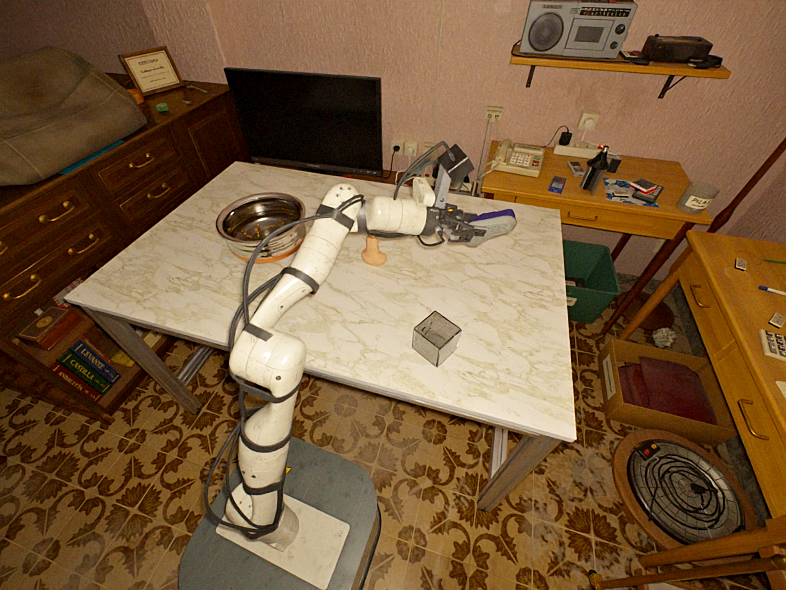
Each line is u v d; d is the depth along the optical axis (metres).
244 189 1.326
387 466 1.359
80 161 1.168
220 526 0.970
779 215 1.395
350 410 1.516
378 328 0.866
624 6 1.118
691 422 1.333
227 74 1.567
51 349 1.243
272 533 0.802
